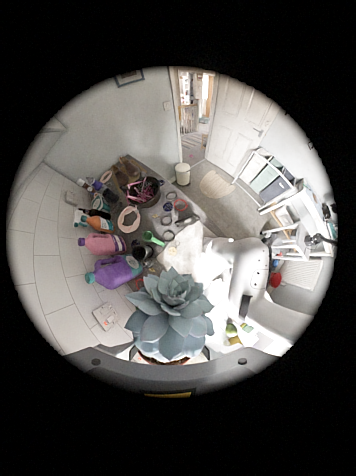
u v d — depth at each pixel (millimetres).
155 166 1014
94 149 405
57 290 110
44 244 133
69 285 156
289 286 533
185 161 1609
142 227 455
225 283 337
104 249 291
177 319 56
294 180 419
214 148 1154
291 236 744
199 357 220
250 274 106
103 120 260
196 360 194
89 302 179
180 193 458
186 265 384
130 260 356
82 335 81
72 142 237
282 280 690
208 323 61
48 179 204
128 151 629
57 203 250
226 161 1201
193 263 381
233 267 146
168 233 426
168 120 524
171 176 1391
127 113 309
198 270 371
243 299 98
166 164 1095
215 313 313
